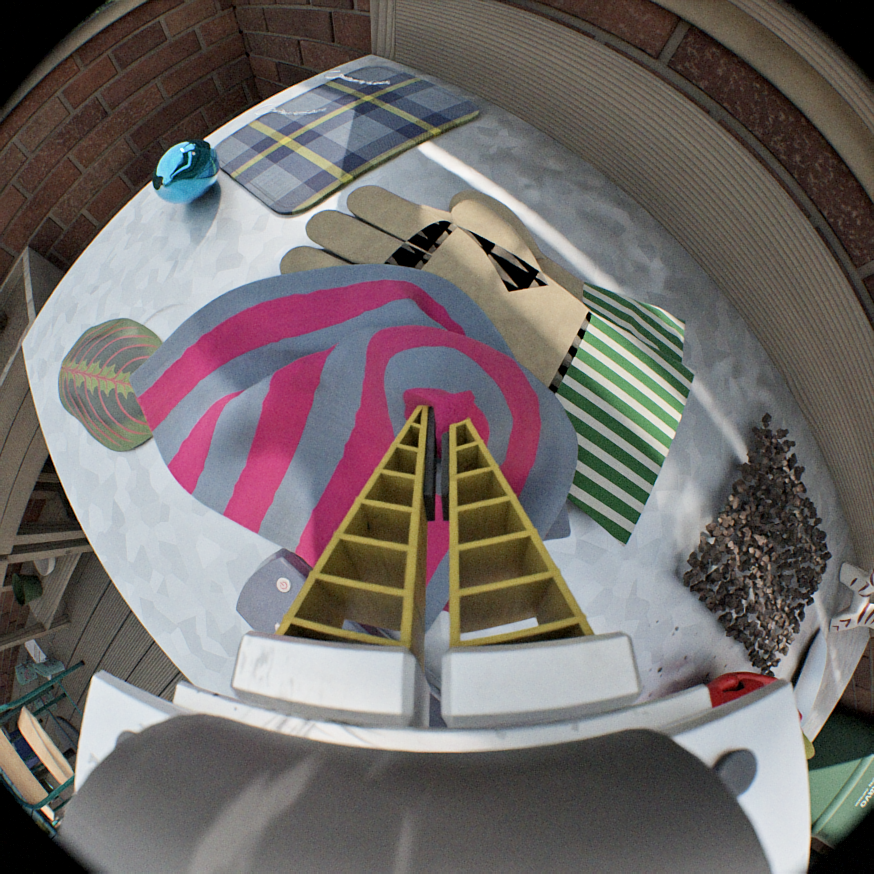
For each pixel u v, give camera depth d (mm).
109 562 173
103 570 920
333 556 65
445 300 182
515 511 72
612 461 183
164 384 186
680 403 192
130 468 183
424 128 227
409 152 226
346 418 182
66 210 344
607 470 182
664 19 94
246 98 505
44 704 615
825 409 209
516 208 226
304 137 217
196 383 191
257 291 176
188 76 331
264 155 213
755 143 141
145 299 195
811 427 235
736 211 173
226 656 176
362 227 186
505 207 203
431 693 166
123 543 176
